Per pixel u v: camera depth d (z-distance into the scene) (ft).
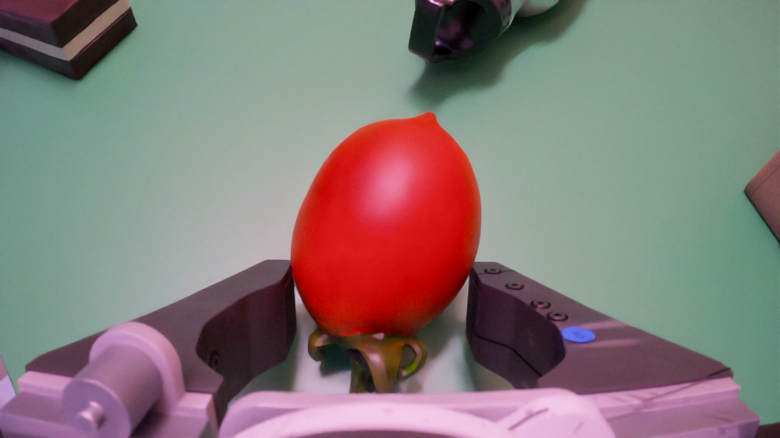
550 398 0.182
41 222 0.606
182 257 0.594
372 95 0.759
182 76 0.766
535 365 0.376
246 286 0.422
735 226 0.671
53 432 0.218
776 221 0.653
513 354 0.411
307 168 0.677
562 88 0.799
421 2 0.624
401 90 0.769
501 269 0.479
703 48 0.926
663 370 0.270
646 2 0.999
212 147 0.689
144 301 0.559
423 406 0.166
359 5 0.888
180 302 0.378
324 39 0.828
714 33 0.971
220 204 0.639
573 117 0.764
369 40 0.832
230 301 0.386
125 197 0.636
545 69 0.823
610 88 0.812
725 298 0.603
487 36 0.714
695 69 0.878
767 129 0.806
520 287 0.425
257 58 0.794
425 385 0.530
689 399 0.244
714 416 0.229
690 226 0.665
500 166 0.699
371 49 0.819
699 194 0.699
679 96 0.823
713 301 0.600
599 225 0.655
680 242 0.648
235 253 0.602
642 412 0.243
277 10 0.870
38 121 0.705
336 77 0.777
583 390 0.257
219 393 0.261
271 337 0.437
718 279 0.619
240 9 0.870
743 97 0.850
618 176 0.705
